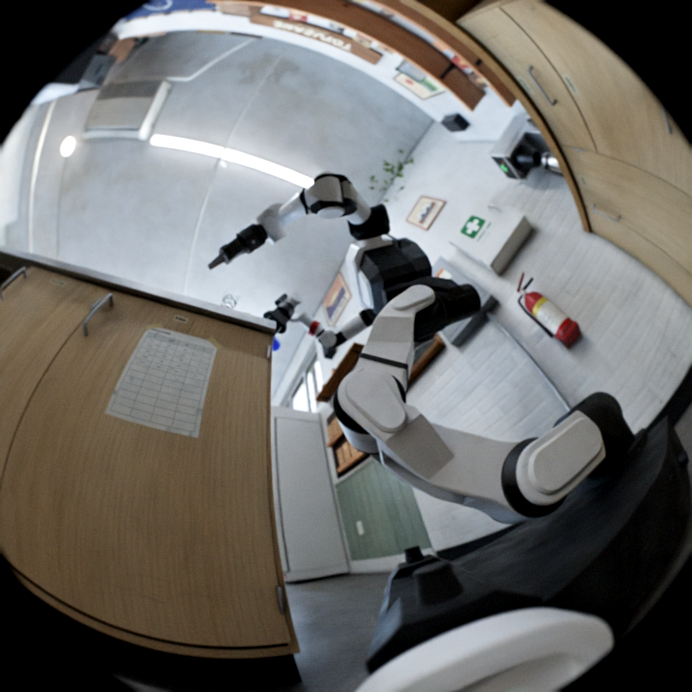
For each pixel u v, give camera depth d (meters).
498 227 1.003
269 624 0.160
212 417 0.396
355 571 1.373
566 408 0.643
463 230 1.241
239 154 1.902
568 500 0.287
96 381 0.274
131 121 0.910
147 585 0.115
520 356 0.926
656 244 0.208
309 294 3.548
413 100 1.182
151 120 1.103
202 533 0.233
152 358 0.396
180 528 0.219
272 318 0.962
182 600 0.130
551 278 0.815
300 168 2.270
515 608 0.065
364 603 0.553
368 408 0.379
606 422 0.239
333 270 3.357
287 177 2.257
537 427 0.762
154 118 1.123
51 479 0.104
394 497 1.368
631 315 0.429
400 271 0.720
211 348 0.515
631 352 0.423
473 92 0.649
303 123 1.856
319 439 2.435
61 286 0.296
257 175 2.205
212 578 0.185
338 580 1.167
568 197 0.678
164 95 0.932
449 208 1.563
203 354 0.488
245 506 0.307
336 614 0.464
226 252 0.598
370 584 0.876
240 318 0.625
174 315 0.516
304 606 0.585
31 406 0.128
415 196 2.034
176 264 2.657
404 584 0.252
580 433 0.236
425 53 0.474
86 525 0.112
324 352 2.766
